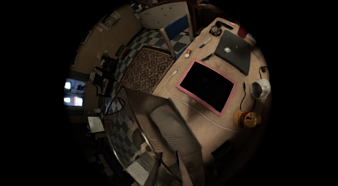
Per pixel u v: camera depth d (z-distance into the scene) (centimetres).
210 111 26.6
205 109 27.5
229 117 22.8
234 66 22.3
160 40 138.1
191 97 29.3
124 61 183.5
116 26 103.4
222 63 25.7
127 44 188.6
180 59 34.0
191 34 53.2
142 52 153.8
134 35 180.1
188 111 30.2
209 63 28.3
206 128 26.3
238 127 20.0
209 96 26.0
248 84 19.3
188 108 30.3
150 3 64.2
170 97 33.9
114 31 113.0
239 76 21.8
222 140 22.3
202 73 27.8
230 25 20.6
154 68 131.1
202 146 25.5
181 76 32.9
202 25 90.9
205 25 85.9
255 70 16.5
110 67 187.0
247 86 19.6
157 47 137.1
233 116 21.6
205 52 29.3
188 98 30.8
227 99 22.8
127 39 173.3
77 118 127.0
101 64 150.0
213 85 25.6
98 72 143.6
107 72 169.7
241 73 21.2
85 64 100.6
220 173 15.0
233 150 14.9
